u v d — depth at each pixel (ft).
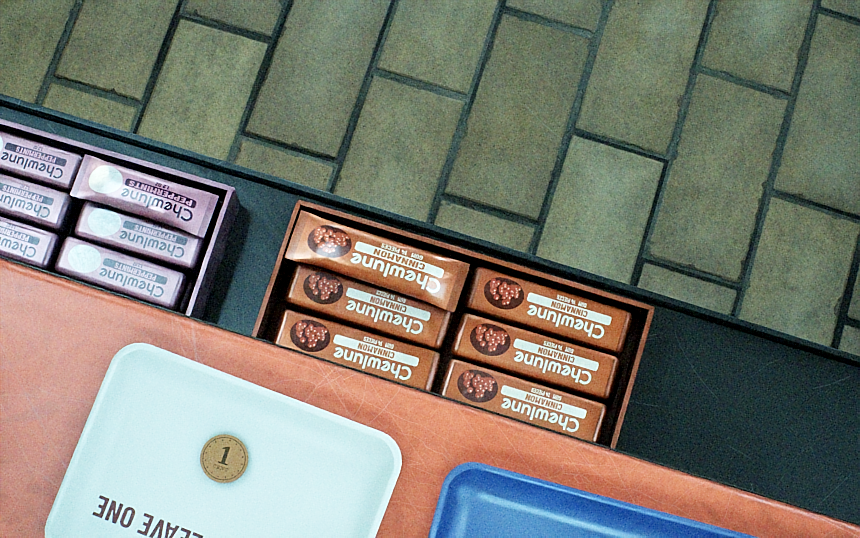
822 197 5.426
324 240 2.973
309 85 5.490
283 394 2.200
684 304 3.068
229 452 2.163
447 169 5.430
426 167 5.431
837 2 5.585
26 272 2.236
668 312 3.091
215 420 2.181
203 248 3.016
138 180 2.982
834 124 5.484
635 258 5.370
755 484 3.020
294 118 5.463
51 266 3.019
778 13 5.572
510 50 5.527
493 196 5.411
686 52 5.534
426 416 2.196
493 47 5.528
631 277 5.356
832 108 5.497
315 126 5.458
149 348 2.165
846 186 5.436
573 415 2.950
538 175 5.429
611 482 2.179
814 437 3.040
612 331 2.986
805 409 3.052
